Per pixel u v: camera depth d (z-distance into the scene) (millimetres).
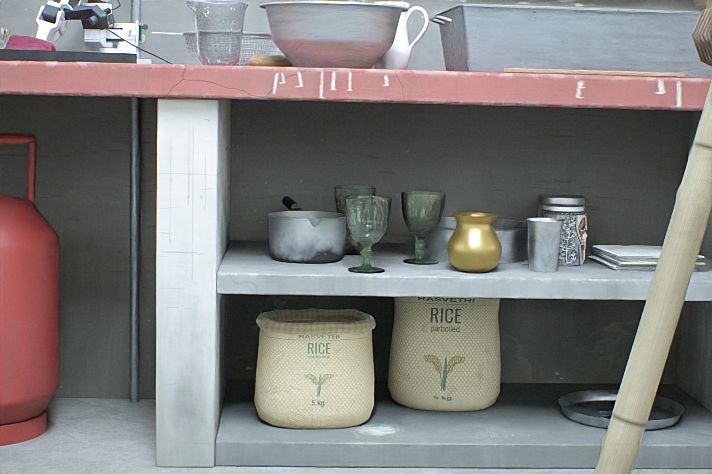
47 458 2377
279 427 2456
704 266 2562
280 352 2426
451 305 2629
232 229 2815
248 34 2510
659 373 1287
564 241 2503
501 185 2834
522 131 2822
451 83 2253
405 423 2508
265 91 2238
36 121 2765
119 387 2845
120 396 2848
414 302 2641
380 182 2820
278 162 2803
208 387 2327
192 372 2322
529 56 2336
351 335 2438
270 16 2335
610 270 2470
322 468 2362
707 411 2655
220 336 2495
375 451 2367
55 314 2517
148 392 2850
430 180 2825
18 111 2761
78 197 2790
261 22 2765
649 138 2838
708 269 2518
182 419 2331
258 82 2235
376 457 2369
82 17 2453
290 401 2427
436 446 2372
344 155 2808
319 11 2252
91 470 2310
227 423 2475
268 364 2439
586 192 2846
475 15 2308
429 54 2791
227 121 2620
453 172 2825
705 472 2386
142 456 2408
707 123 1261
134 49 2572
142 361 2841
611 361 2896
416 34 2785
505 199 2838
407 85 2249
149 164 2789
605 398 2719
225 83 2233
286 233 2456
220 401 2537
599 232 2858
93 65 2218
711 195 1264
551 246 2410
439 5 2780
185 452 2339
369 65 2354
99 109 2769
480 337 2597
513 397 2744
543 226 2401
